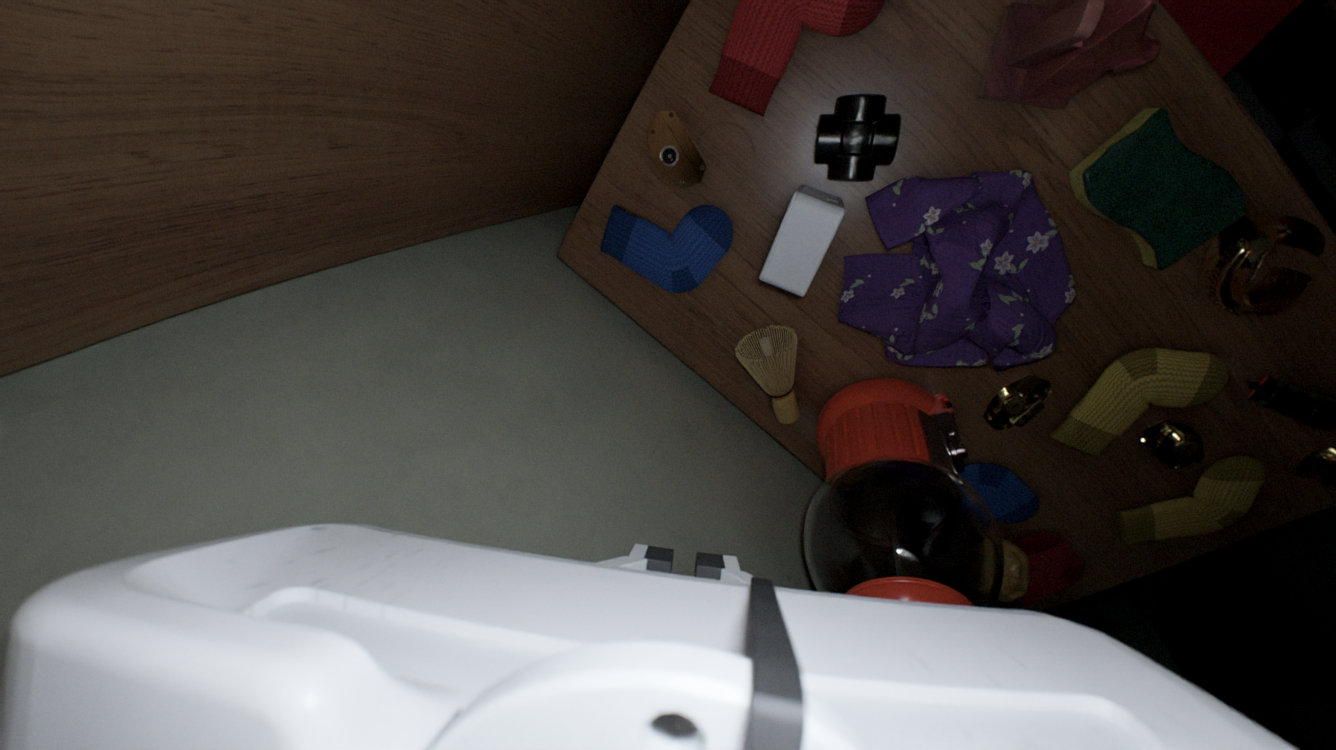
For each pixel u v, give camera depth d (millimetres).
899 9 278
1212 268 269
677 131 360
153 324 217
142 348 207
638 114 378
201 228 197
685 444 438
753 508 437
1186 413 340
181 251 195
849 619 82
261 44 164
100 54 120
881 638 75
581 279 519
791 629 77
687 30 330
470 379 333
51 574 140
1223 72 330
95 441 173
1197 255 284
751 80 325
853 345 423
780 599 89
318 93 203
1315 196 711
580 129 462
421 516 249
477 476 287
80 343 175
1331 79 625
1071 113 273
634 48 428
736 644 70
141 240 174
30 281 143
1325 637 1156
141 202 164
